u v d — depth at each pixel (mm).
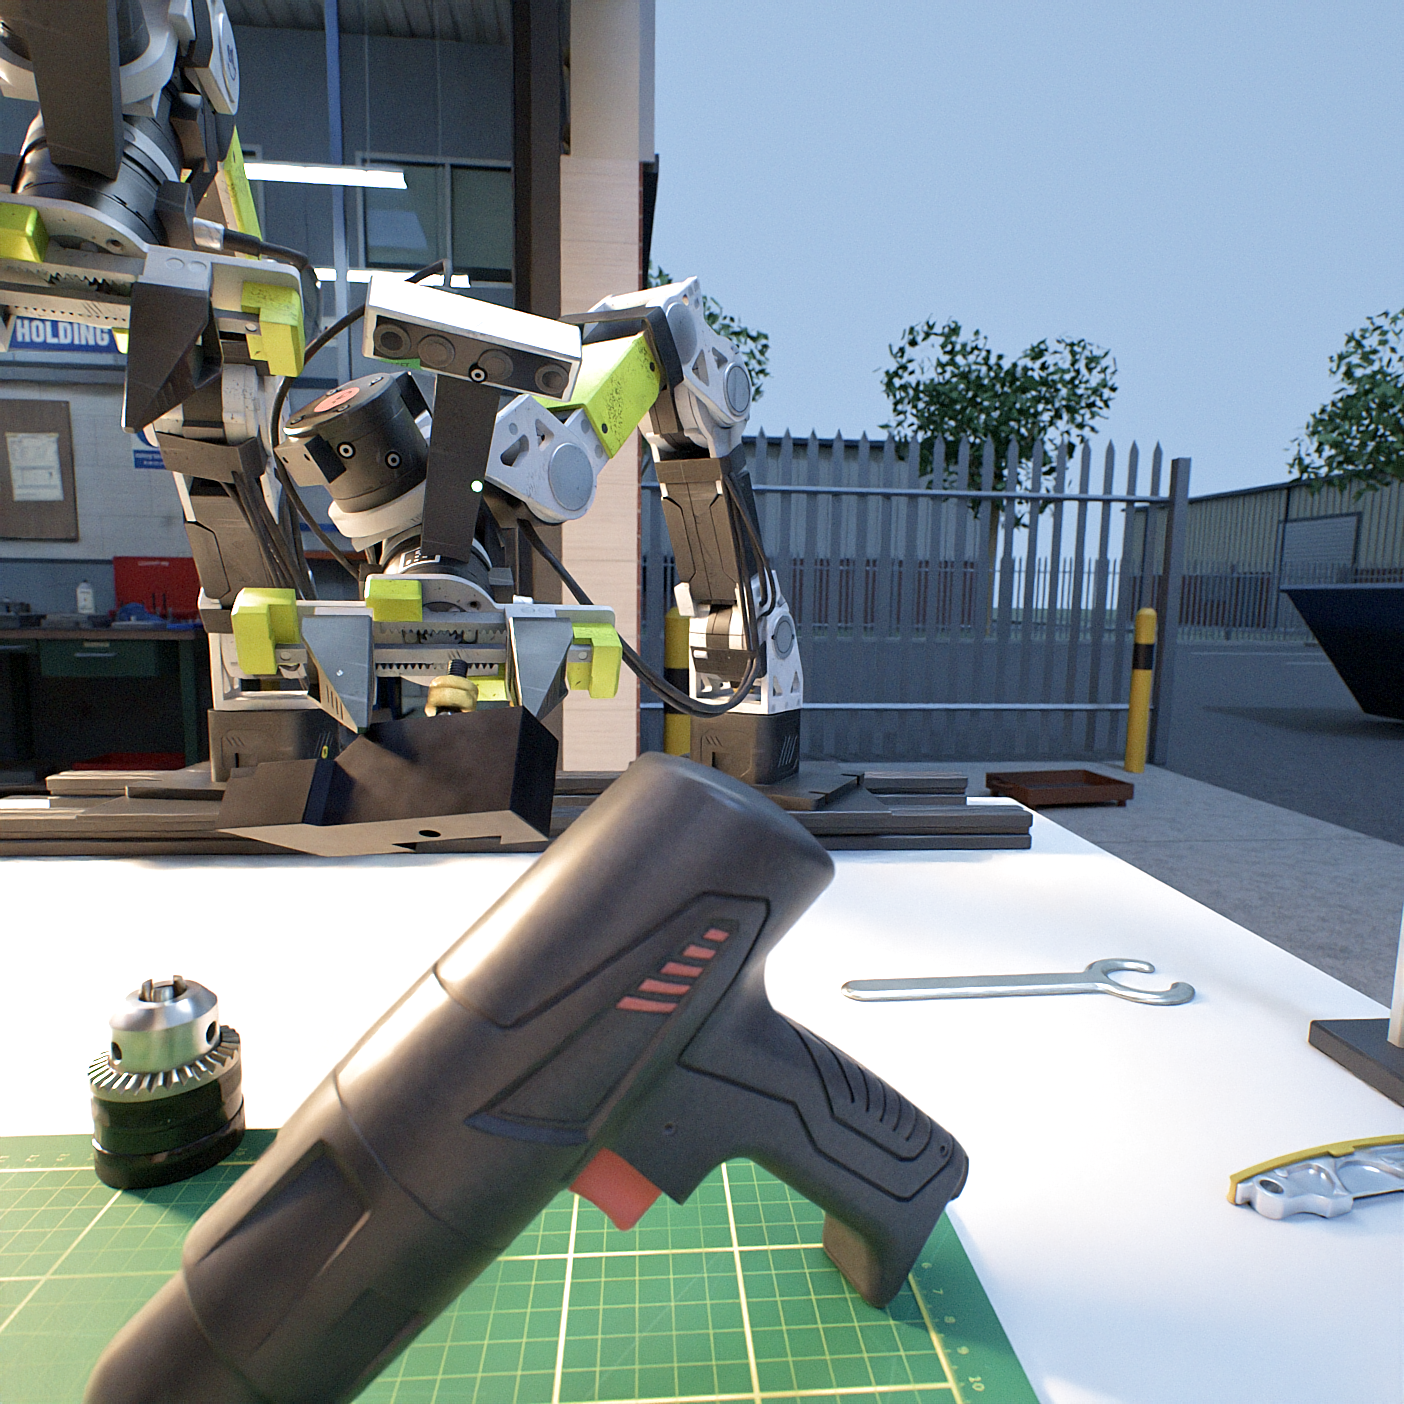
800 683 766
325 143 7895
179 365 340
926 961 493
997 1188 304
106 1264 261
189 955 486
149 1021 295
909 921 553
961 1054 393
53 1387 221
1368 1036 390
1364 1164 310
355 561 6602
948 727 5570
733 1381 225
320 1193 176
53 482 4067
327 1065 376
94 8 317
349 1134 177
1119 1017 430
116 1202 287
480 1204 177
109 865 639
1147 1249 277
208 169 423
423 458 436
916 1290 256
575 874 196
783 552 5322
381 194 8048
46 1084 359
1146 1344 241
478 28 8042
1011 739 6567
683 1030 196
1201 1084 372
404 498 425
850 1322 244
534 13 2444
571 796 825
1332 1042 392
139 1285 253
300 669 711
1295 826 4122
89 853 658
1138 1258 273
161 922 533
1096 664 5617
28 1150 313
